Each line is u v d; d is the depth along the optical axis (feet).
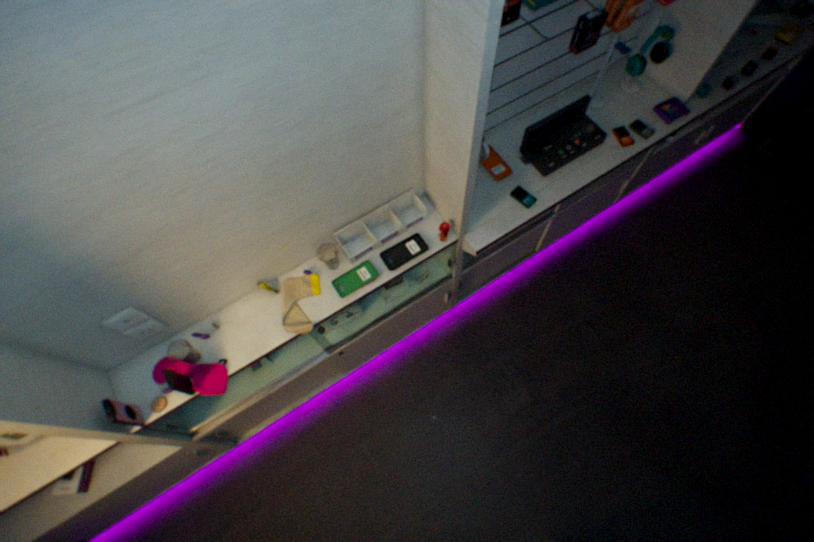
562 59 5.672
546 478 6.917
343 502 6.730
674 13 5.748
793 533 6.651
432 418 7.271
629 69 5.950
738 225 8.959
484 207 5.516
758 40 6.709
